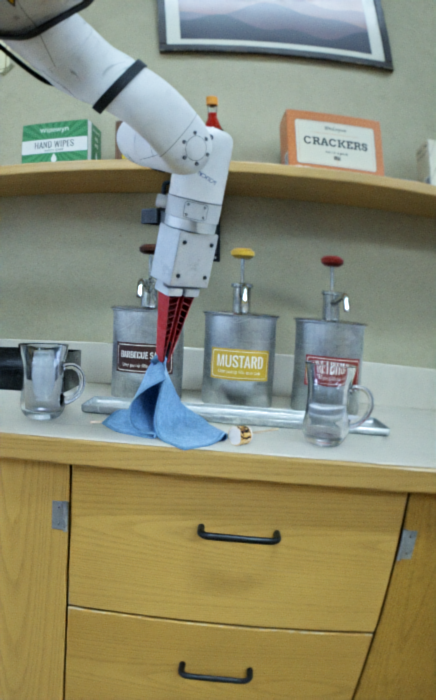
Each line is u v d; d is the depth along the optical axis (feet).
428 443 2.637
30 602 2.987
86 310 4.508
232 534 2.597
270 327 3.371
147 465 2.541
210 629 2.720
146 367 3.564
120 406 3.439
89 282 4.456
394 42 3.238
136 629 2.838
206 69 3.809
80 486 2.773
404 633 2.410
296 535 2.505
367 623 2.465
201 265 2.425
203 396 3.647
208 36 3.693
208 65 3.795
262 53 3.583
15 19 1.549
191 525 2.648
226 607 2.673
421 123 3.359
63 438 2.645
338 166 3.210
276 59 3.616
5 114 4.358
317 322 3.216
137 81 1.731
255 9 3.510
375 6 3.143
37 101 4.258
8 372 4.045
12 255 4.593
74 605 2.942
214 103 3.444
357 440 2.693
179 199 2.255
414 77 3.269
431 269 3.612
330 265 3.266
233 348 3.385
